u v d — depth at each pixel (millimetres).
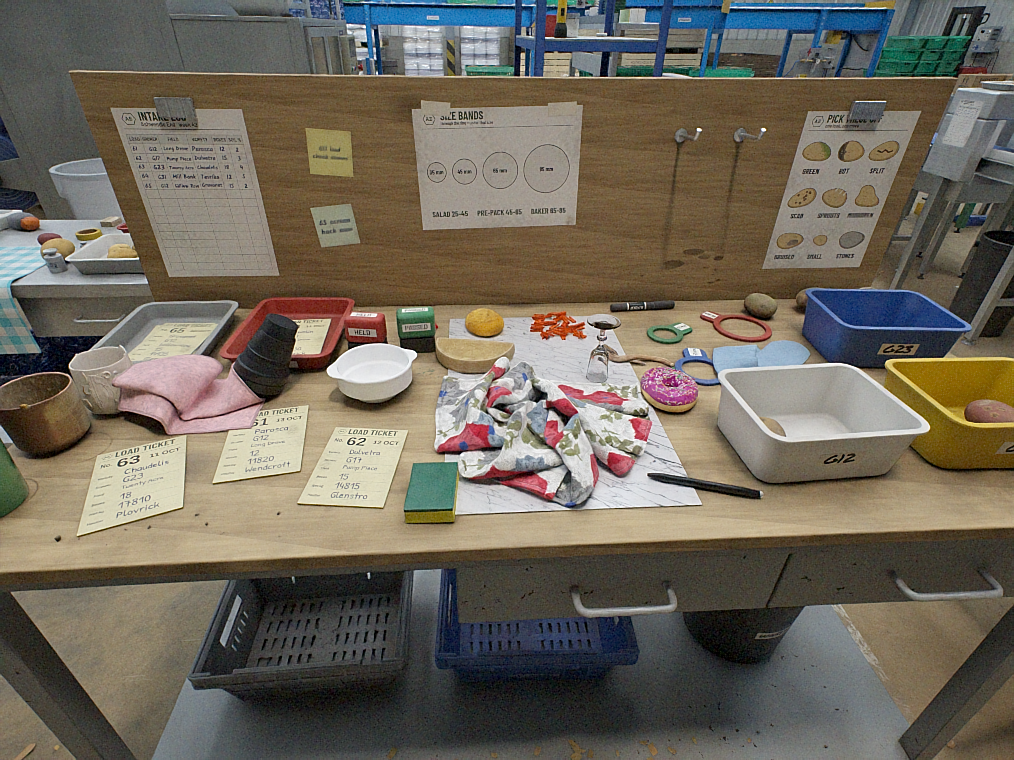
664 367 872
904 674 1394
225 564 587
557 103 936
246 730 1064
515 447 682
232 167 958
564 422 752
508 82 915
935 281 3596
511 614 707
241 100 904
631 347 987
